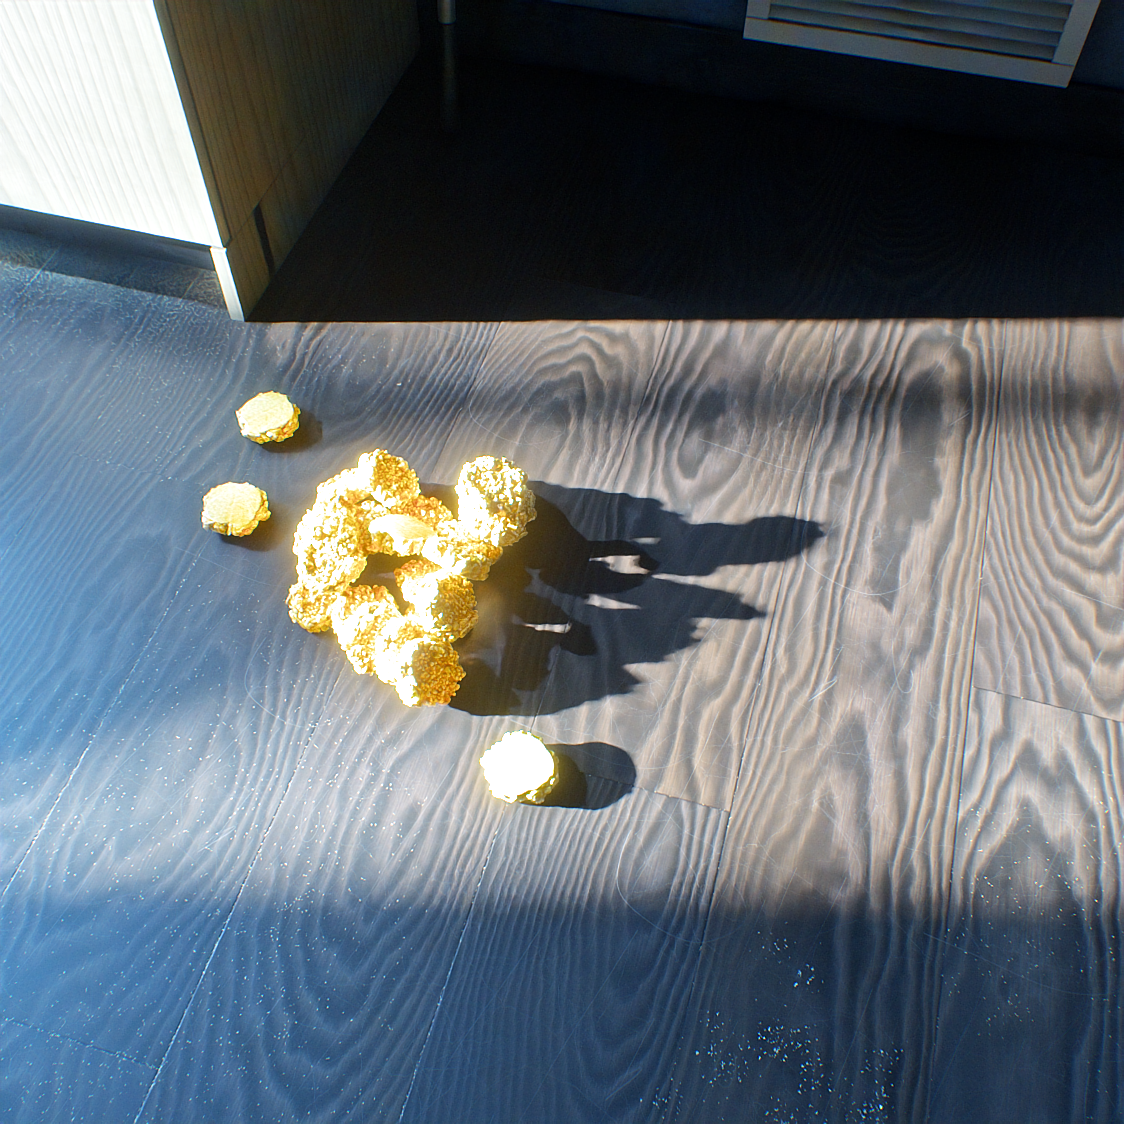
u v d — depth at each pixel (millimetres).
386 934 934
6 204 1301
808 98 1560
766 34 1456
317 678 1070
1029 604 1113
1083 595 1119
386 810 995
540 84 1612
